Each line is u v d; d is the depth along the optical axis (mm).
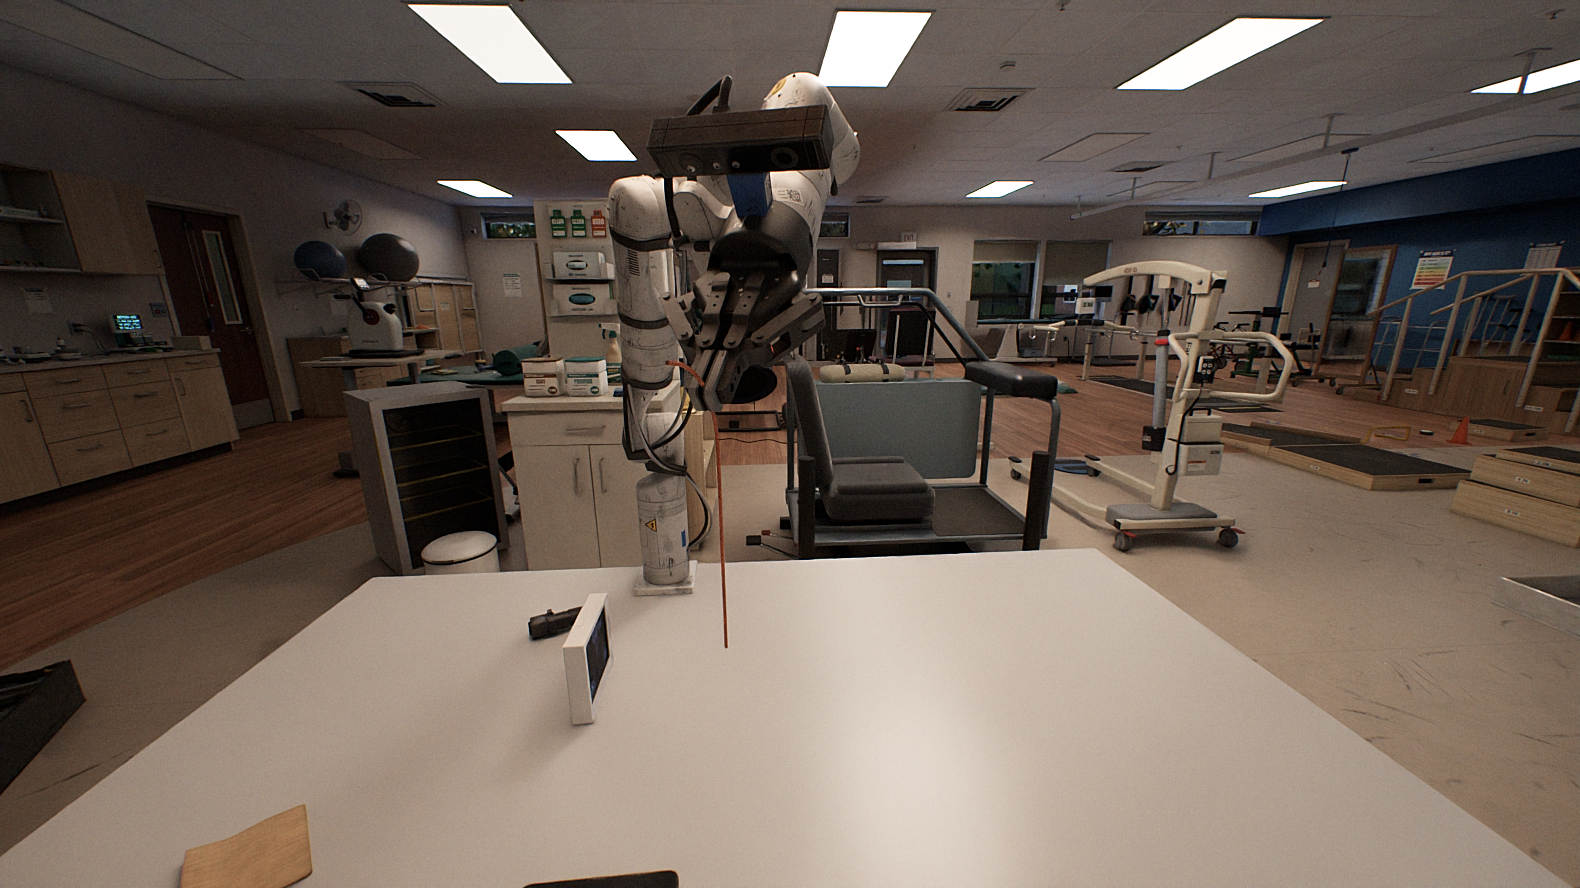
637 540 2239
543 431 2108
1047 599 1043
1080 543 2922
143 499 3721
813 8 3231
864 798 632
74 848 583
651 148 379
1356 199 8929
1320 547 2849
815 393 2385
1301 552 2796
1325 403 6583
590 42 3629
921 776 660
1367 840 578
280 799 638
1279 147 6362
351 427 2660
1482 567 2626
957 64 4028
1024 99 4757
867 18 3335
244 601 2432
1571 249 7048
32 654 2077
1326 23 3470
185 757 698
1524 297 7487
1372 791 634
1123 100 4804
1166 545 2889
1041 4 3211
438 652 903
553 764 682
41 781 1521
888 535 2528
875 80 4287
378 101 4588
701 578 1134
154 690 1876
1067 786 645
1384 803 619
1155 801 624
